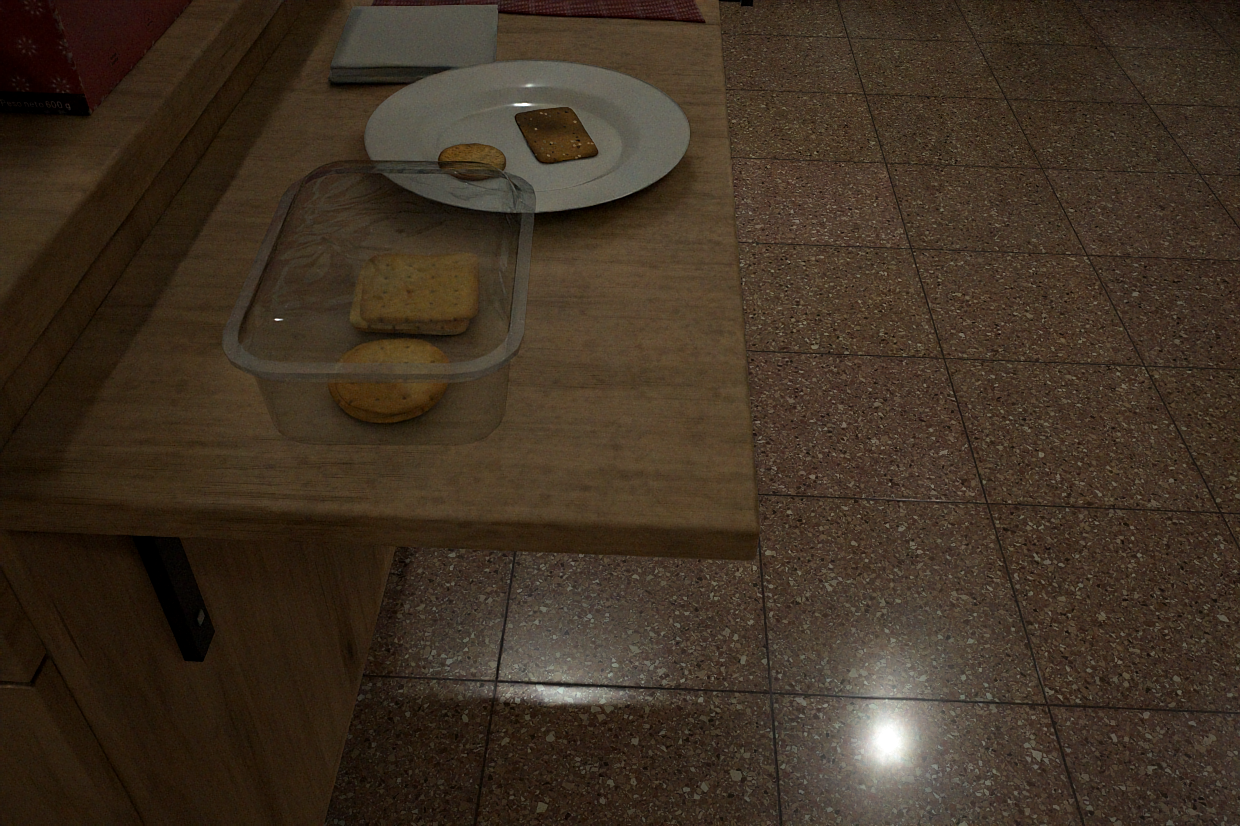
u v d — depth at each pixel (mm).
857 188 2075
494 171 636
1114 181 2116
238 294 554
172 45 591
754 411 1580
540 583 1331
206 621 670
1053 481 1483
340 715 1039
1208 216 2022
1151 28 2705
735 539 443
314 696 950
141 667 611
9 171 485
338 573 1012
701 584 1334
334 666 1011
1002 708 1209
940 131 2261
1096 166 2160
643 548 449
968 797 1127
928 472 1491
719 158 672
